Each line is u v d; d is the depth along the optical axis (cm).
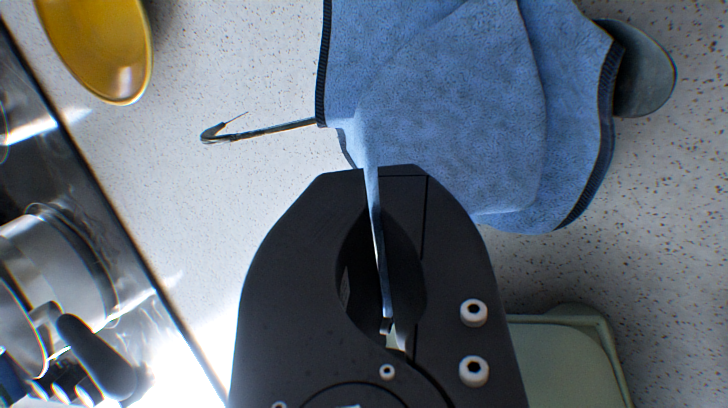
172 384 60.2
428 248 15.8
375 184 21.7
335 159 33.5
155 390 63.6
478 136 23.5
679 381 27.5
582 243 27.1
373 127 23.2
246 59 33.9
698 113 21.9
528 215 26.6
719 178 22.5
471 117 23.8
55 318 50.9
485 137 23.6
